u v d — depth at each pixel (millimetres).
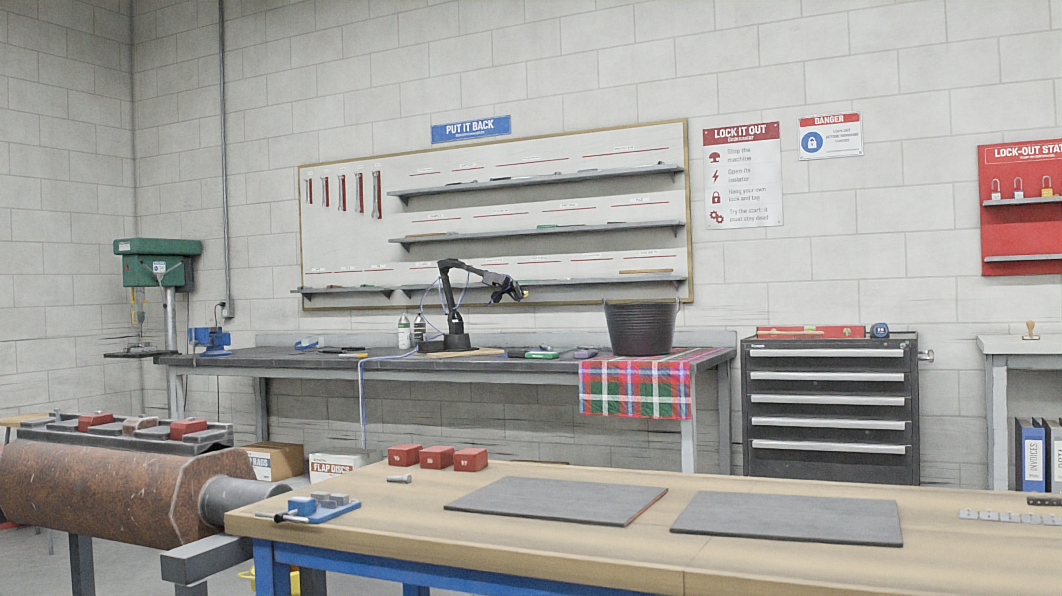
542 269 4263
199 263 5368
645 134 4004
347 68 4804
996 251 3362
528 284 4164
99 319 5353
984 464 3416
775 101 3756
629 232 4053
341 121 4831
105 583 3455
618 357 3537
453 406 4546
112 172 5464
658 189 3984
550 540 1335
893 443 3148
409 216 4610
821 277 3689
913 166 3509
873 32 3563
